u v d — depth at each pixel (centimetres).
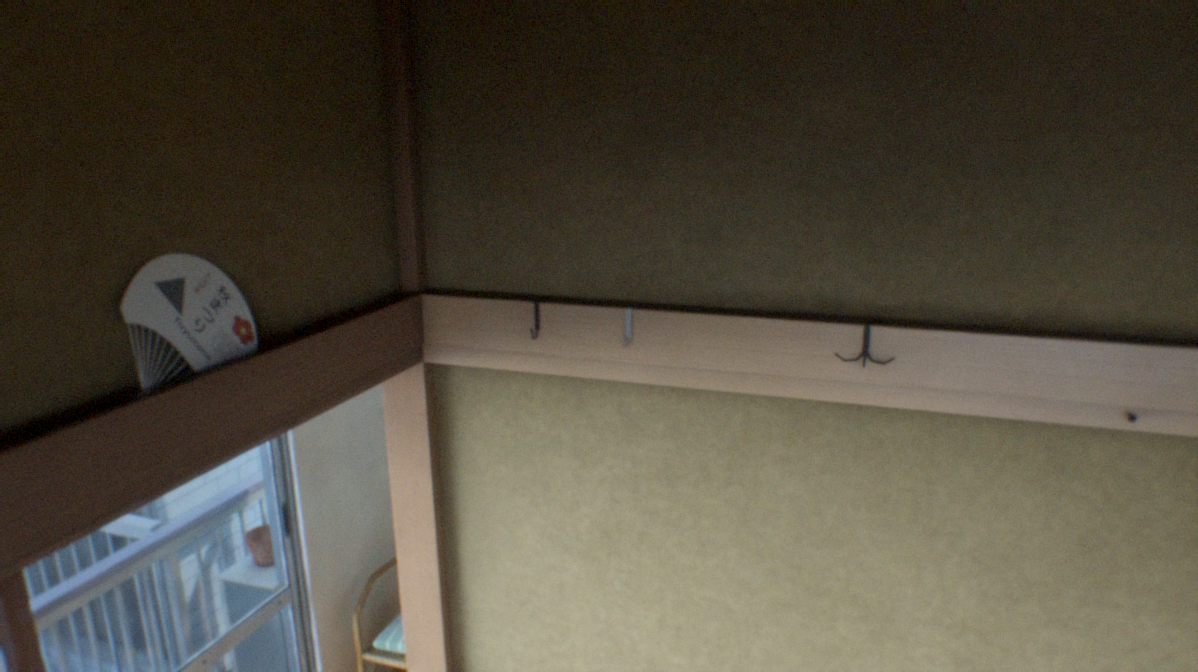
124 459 100.1
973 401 136.6
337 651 306.3
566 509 171.2
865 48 131.0
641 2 140.0
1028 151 127.6
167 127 108.6
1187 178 121.8
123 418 99.5
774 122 138.3
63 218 95.7
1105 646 143.8
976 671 152.5
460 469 177.0
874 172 135.5
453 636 189.9
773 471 154.7
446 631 187.1
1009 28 124.0
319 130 137.7
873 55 130.9
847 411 147.4
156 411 104.1
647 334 149.5
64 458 92.4
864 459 148.7
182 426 108.3
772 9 133.8
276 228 129.9
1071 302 131.3
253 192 124.5
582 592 175.4
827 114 135.4
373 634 328.5
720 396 154.1
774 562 159.6
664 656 173.2
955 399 137.5
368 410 313.2
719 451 157.1
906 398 140.0
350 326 141.2
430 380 171.6
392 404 173.5
